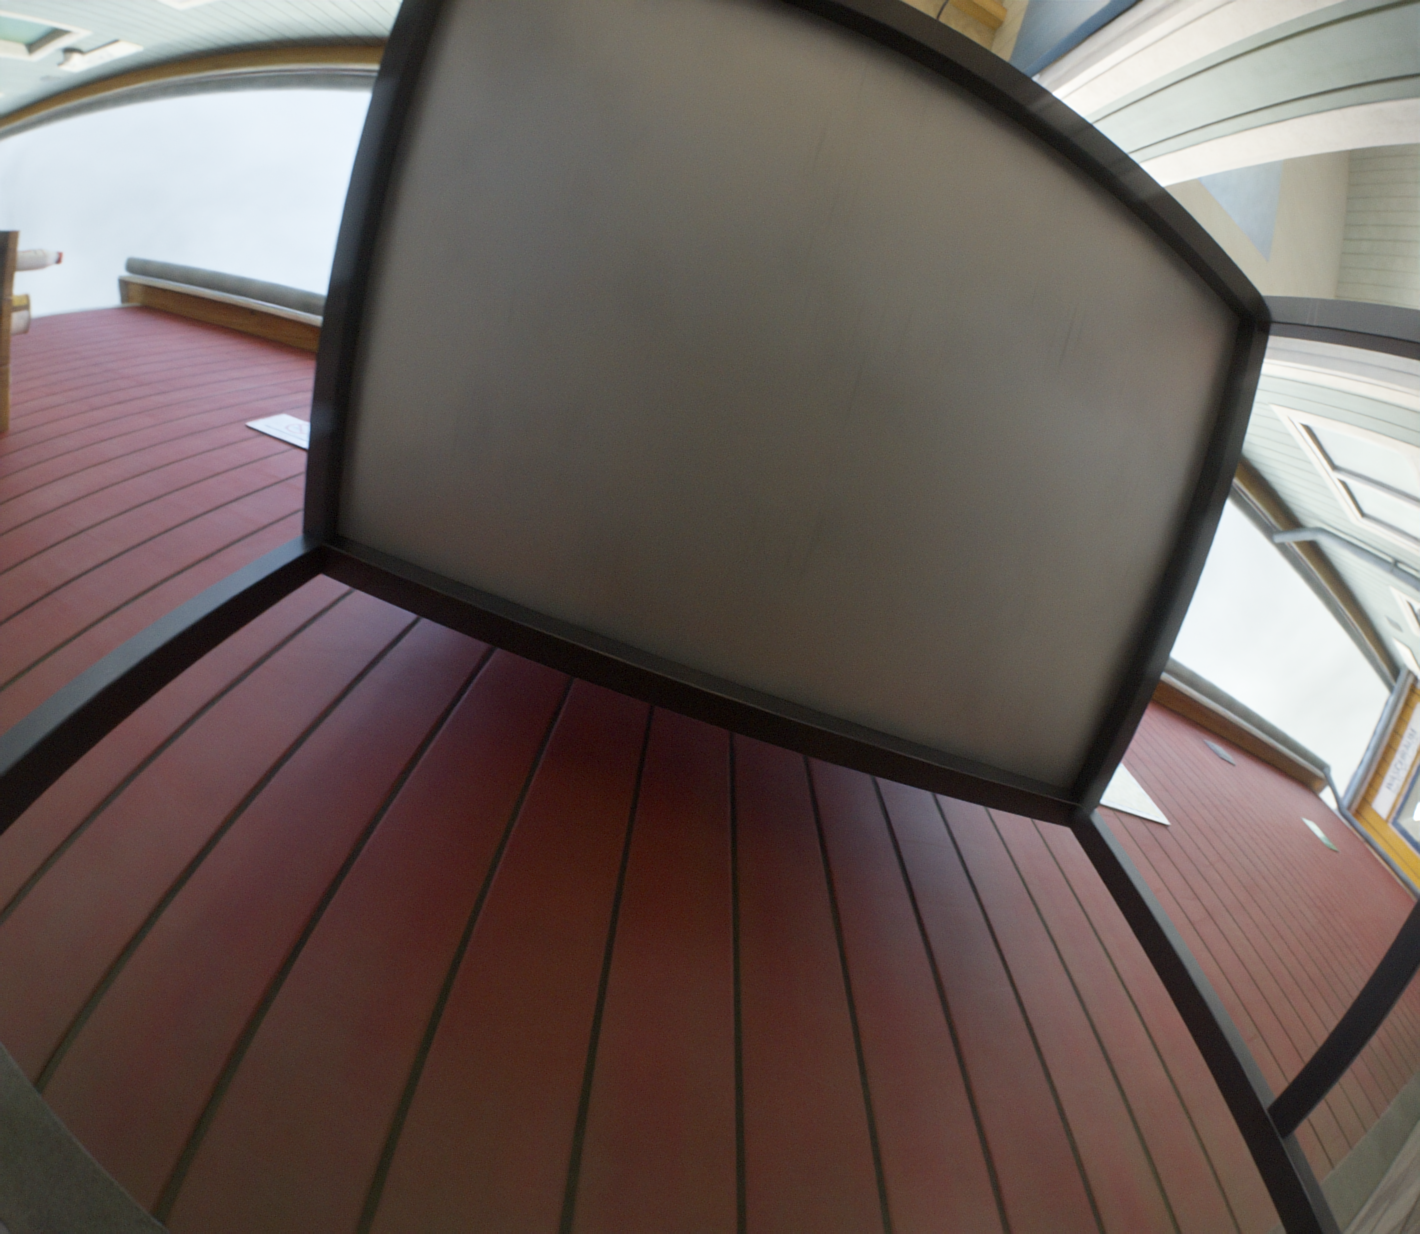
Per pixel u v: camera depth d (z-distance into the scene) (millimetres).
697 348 593
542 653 662
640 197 541
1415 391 811
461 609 645
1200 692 2984
